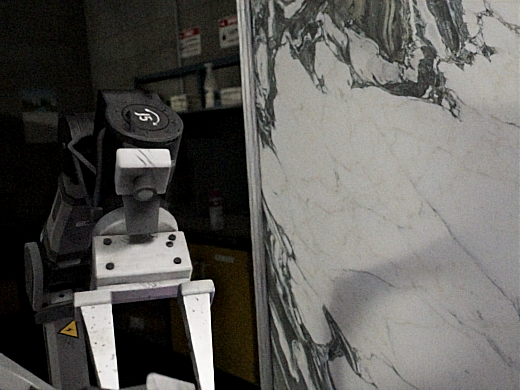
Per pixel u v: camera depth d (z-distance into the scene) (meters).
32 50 4.282
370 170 0.918
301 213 1.036
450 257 0.842
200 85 3.509
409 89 0.851
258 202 1.102
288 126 1.029
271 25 1.026
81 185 0.425
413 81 0.845
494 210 0.787
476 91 0.782
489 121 0.775
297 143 1.020
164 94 3.920
